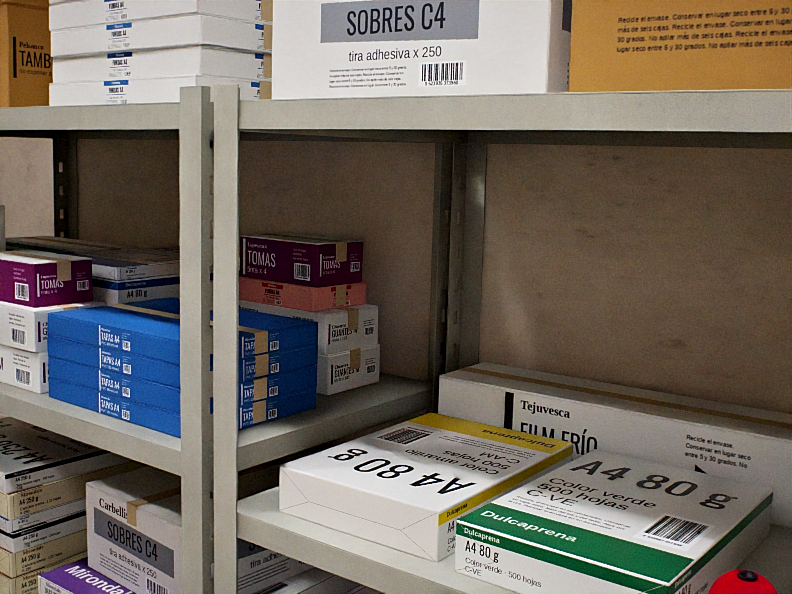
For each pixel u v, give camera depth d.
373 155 1.499
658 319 1.236
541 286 1.337
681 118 0.693
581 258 1.295
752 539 0.953
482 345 1.407
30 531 1.431
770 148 1.119
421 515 0.922
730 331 1.179
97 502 1.339
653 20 0.740
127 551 1.298
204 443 1.057
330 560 0.957
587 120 0.739
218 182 0.996
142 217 1.868
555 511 0.917
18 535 1.414
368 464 1.045
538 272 1.338
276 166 1.631
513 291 1.366
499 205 1.367
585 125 0.740
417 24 0.884
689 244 1.201
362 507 0.967
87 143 1.957
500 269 1.376
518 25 0.817
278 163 1.627
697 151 1.183
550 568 0.832
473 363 1.413
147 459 1.123
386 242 1.500
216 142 0.992
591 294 1.291
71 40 1.225
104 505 1.327
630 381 1.268
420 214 1.454
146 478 1.386
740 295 1.167
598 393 1.210
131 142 1.867
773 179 1.130
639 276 1.246
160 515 1.245
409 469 1.032
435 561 0.918
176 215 1.804
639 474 1.035
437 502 0.934
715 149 1.169
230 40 1.106
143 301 1.413
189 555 1.086
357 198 1.527
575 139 1.274
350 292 1.417
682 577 0.789
